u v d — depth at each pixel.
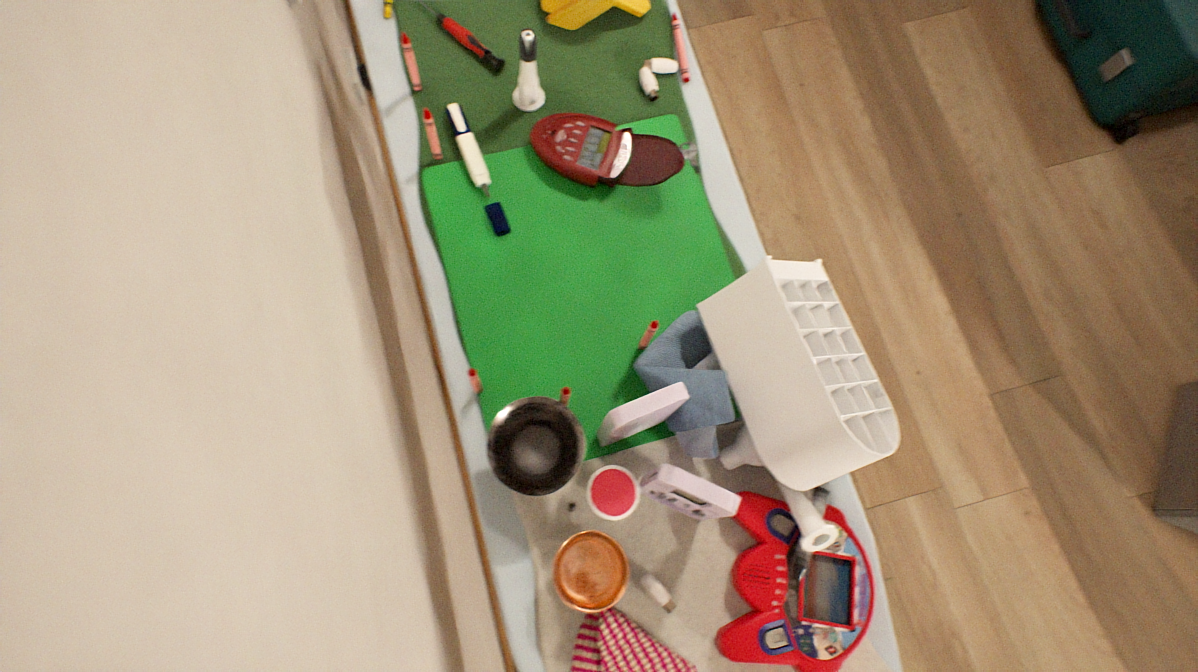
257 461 0.348
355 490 0.534
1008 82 1.951
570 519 0.716
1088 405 1.729
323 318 0.578
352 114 1.273
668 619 0.699
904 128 1.894
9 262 0.206
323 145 0.830
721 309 0.704
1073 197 1.872
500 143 0.819
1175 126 1.940
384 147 1.730
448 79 0.835
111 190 0.274
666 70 0.847
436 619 0.755
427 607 0.718
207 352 0.322
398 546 0.645
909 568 1.599
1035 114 1.931
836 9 1.976
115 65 0.313
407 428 0.896
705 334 0.765
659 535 0.719
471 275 0.772
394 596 0.578
